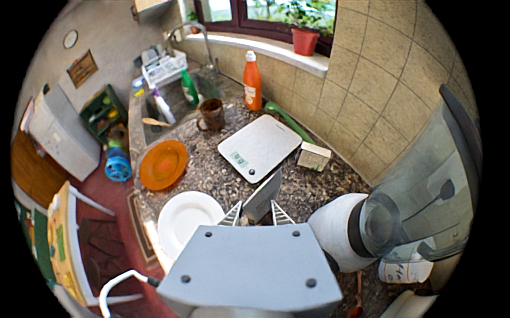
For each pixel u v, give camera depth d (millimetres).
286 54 357
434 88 75
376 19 105
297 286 54
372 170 319
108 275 683
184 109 883
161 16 1098
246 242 98
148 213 350
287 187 374
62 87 728
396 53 119
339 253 164
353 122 313
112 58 1235
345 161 400
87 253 822
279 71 437
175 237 309
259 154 416
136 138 533
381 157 275
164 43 1671
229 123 522
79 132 1233
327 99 349
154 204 366
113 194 1344
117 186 1408
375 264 214
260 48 411
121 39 1128
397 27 77
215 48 668
